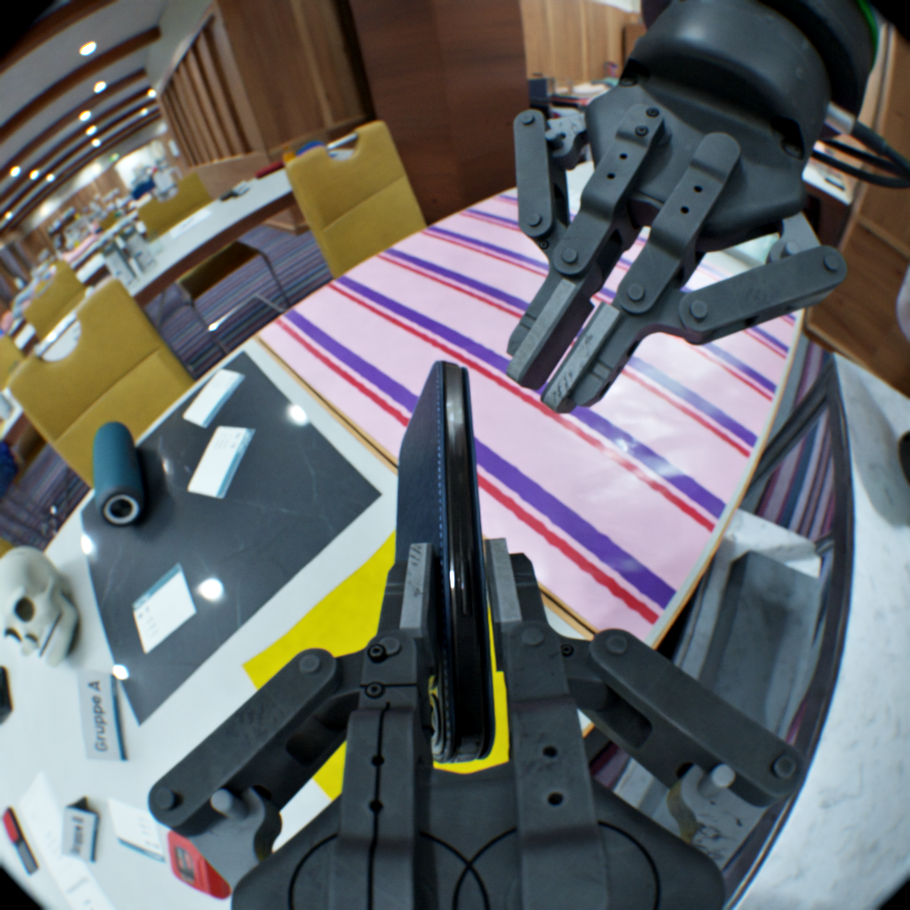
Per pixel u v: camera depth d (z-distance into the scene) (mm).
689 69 62
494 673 305
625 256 616
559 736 54
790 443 631
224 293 2283
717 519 348
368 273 666
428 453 158
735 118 68
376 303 605
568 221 124
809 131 54
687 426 411
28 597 270
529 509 384
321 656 79
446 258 659
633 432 416
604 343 110
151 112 4871
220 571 382
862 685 213
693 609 821
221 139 2230
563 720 57
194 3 822
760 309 80
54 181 3951
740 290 82
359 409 482
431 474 148
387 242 988
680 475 381
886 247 782
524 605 97
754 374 441
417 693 71
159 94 2269
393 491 415
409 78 949
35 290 1579
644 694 63
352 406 487
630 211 105
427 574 106
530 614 94
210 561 390
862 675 219
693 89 70
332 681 74
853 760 169
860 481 337
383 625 94
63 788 198
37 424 509
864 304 1057
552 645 79
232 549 396
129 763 249
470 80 932
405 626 89
